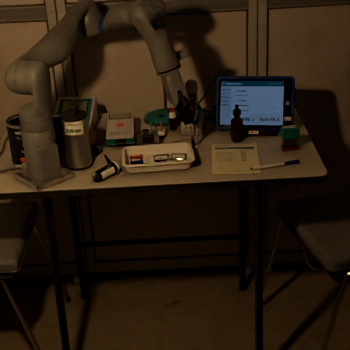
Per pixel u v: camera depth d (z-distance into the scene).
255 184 2.014
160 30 2.061
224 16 2.467
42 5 2.436
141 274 2.945
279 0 2.442
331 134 2.666
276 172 2.043
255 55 2.522
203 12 2.457
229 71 2.552
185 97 2.145
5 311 2.766
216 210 2.796
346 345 2.493
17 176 2.079
